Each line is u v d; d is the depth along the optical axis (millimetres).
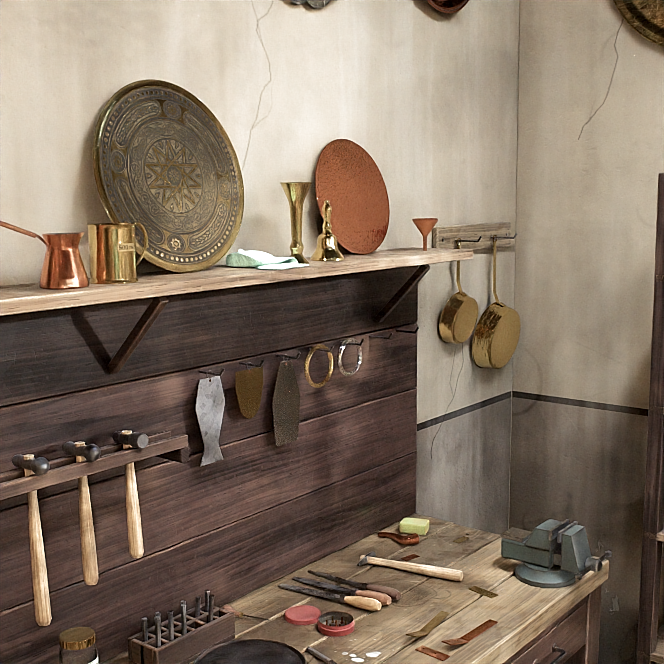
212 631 1997
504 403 3266
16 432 1743
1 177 1698
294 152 2309
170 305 2011
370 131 2539
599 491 3143
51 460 1754
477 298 3060
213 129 2061
